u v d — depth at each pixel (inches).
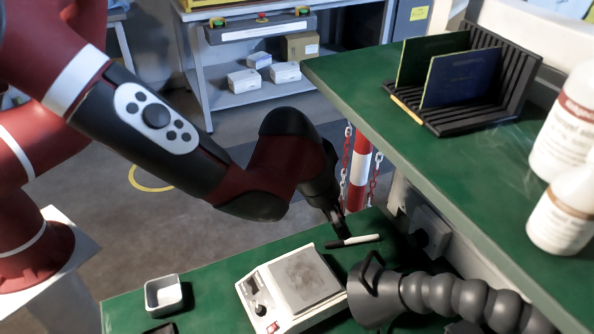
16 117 26.87
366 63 24.79
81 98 16.13
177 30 104.98
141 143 17.44
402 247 35.77
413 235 31.61
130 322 29.79
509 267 13.18
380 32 105.85
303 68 24.95
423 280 21.05
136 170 89.02
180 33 105.79
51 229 35.41
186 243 72.87
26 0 15.21
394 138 18.42
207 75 111.07
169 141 17.83
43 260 34.11
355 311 22.65
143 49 108.69
